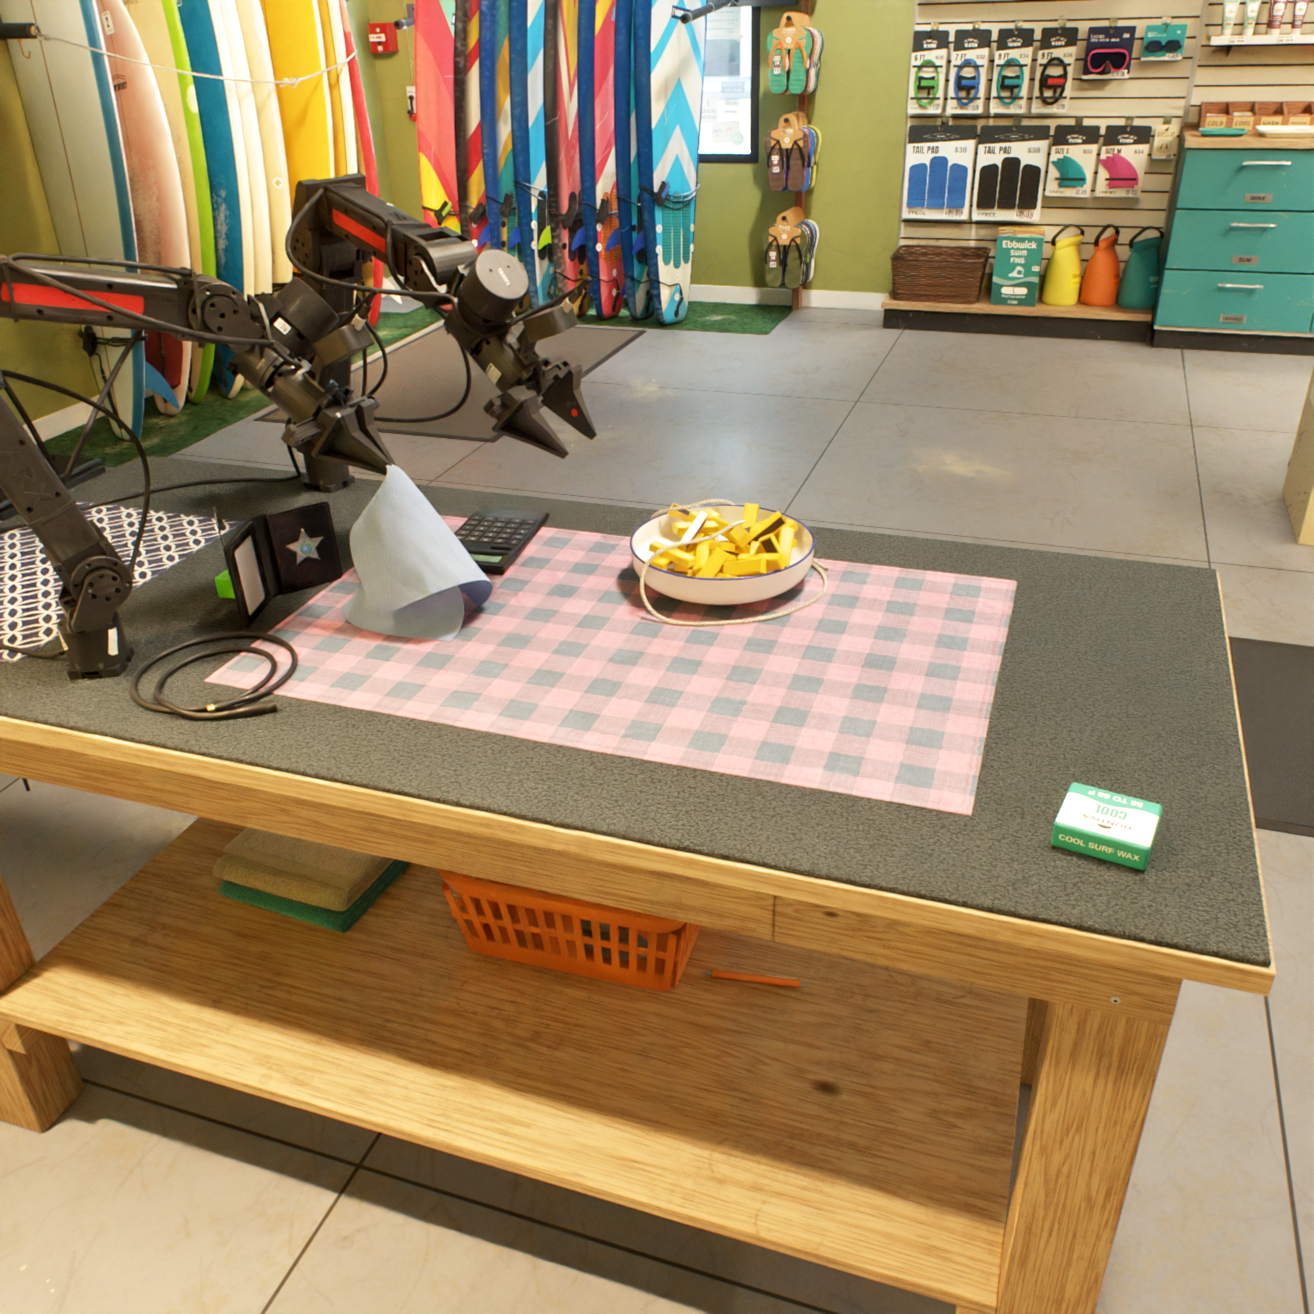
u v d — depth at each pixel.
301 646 1.304
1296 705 2.604
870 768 1.067
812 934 1.026
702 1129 1.377
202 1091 1.773
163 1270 1.523
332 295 1.518
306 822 1.181
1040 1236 1.112
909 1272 1.216
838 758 1.082
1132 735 1.102
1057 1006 0.975
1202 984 1.899
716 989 1.570
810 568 1.439
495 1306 1.467
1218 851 0.953
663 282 5.593
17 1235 1.573
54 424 4.536
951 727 1.122
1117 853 0.937
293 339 1.231
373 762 1.102
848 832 0.989
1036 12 5.084
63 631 1.229
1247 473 3.834
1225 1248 1.504
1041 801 1.018
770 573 1.309
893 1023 1.509
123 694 1.226
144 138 4.370
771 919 1.034
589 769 1.081
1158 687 1.175
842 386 4.809
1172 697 1.158
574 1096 1.424
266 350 1.223
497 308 1.265
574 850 1.018
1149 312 5.190
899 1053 1.466
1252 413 4.355
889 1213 1.275
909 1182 1.308
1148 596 1.348
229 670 1.262
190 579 1.469
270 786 1.112
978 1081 1.425
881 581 1.402
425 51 5.452
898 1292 1.467
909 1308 1.449
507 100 5.533
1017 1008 1.525
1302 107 4.888
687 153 5.546
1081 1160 1.048
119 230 4.035
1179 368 4.883
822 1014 1.526
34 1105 1.690
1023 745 1.093
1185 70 5.005
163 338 4.608
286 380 1.224
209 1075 1.477
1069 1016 0.975
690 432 4.364
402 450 4.287
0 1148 1.695
